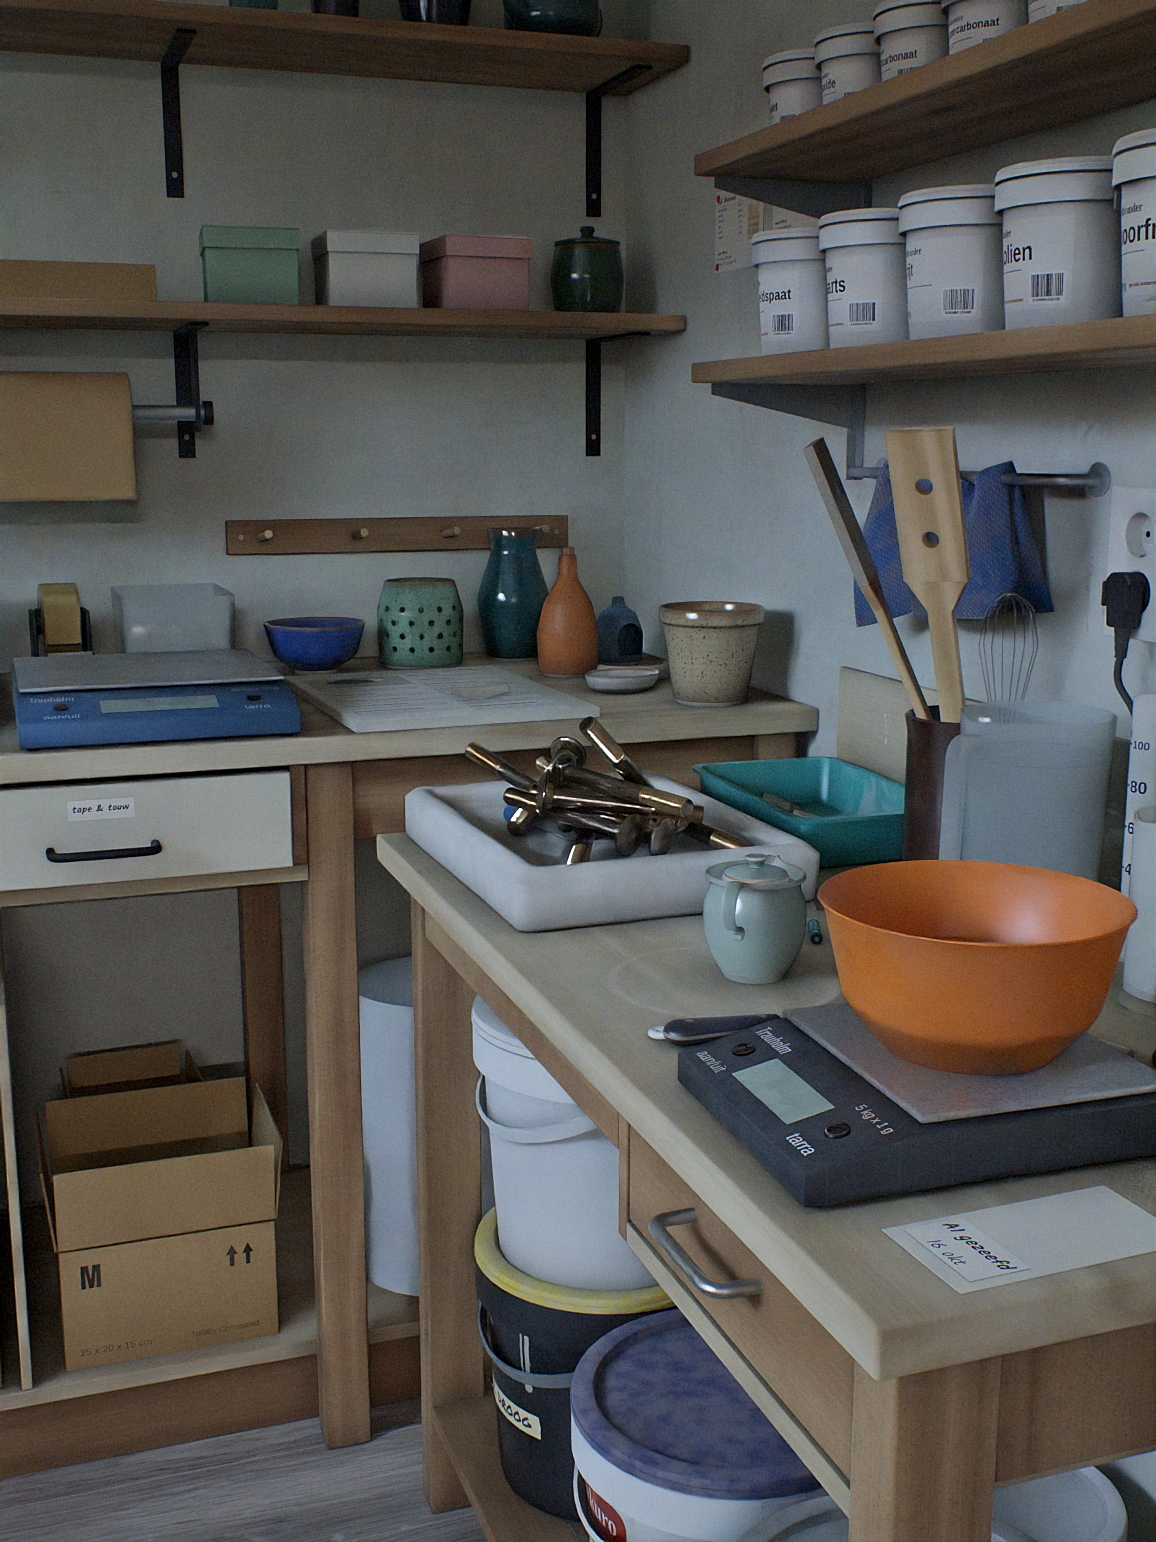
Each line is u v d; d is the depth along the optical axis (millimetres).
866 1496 898
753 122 2126
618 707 2057
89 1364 2014
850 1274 864
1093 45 1208
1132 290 1217
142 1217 1995
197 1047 2573
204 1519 1921
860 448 1913
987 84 1341
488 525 2556
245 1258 2057
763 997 1292
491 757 1732
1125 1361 915
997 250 1445
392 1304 2162
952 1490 885
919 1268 870
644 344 2518
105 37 2150
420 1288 1905
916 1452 872
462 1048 1828
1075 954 961
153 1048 2422
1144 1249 889
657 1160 1173
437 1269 1868
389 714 1931
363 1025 2151
